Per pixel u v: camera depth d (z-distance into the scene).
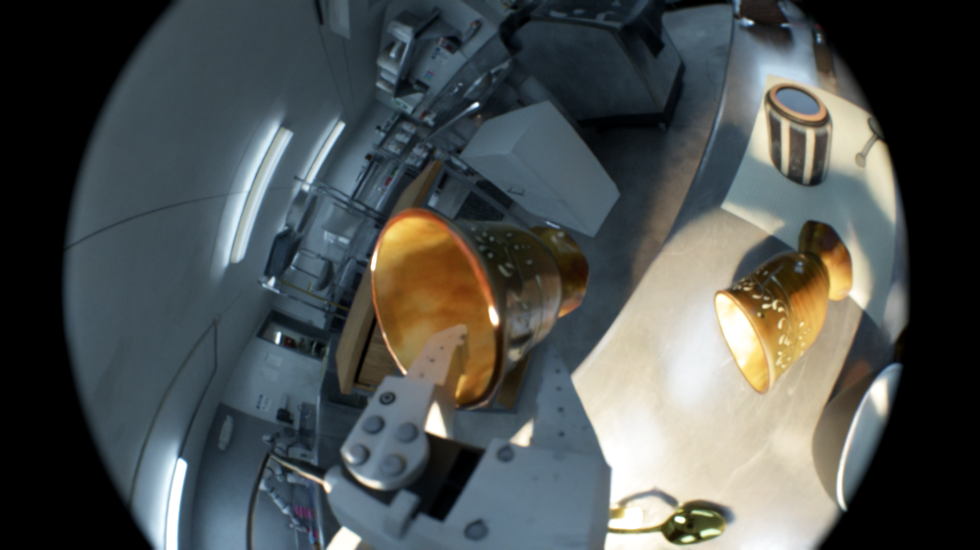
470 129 1.873
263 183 1.300
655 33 0.610
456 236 0.074
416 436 0.051
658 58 0.801
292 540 0.829
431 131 2.833
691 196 0.210
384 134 3.602
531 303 0.093
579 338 1.221
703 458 0.115
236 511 0.653
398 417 0.056
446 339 0.111
